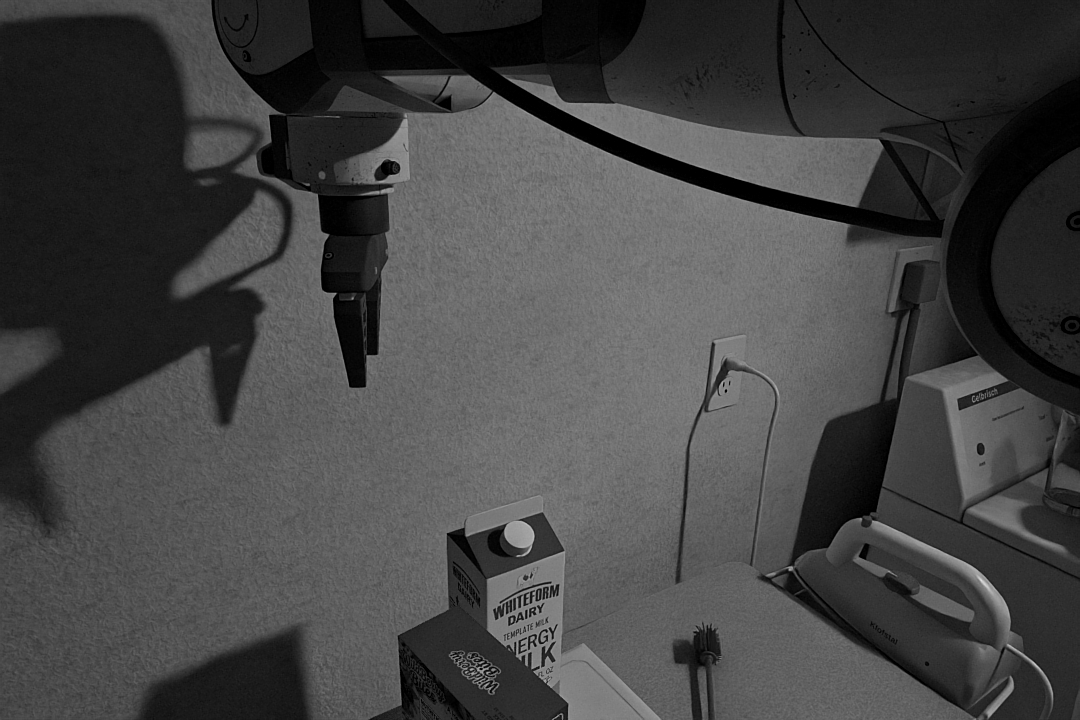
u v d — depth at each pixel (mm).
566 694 760
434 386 782
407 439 783
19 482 590
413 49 317
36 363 571
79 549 631
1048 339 191
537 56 292
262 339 663
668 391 993
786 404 1159
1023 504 1099
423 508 823
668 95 302
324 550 768
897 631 829
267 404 685
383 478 781
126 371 608
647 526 1058
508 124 735
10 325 554
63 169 542
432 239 727
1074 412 203
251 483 700
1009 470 1159
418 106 423
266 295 653
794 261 1058
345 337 519
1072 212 178
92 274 573
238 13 354
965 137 263
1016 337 198
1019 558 1028
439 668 527
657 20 278
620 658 814
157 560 672
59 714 666
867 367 1260
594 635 850
